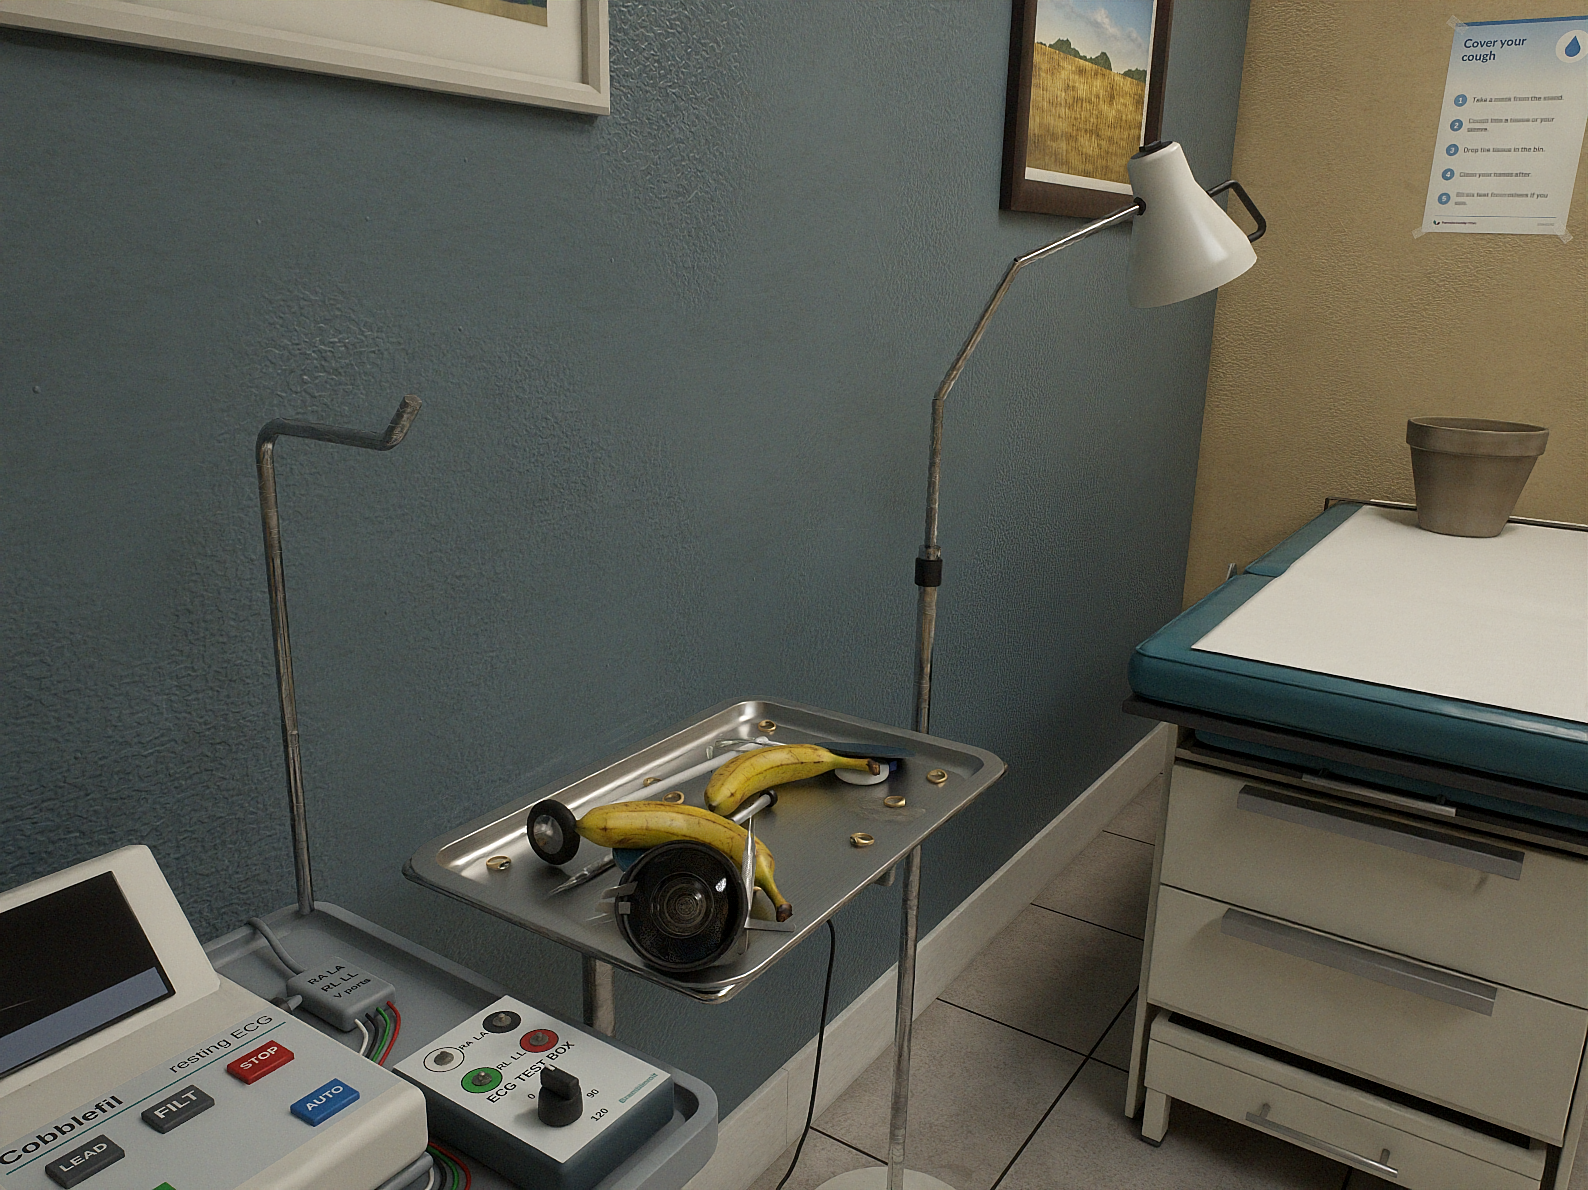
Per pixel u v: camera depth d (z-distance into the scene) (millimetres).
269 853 1044
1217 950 1787
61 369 840
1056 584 2477
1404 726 1516
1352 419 2946
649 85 1267
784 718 1307
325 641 1055
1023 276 2098
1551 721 1452
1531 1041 1573
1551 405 2714
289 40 914
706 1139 753
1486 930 1575
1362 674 1589
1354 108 2805
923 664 1462
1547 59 2587
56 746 881
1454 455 2359
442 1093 737
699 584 1484
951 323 1909
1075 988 2328
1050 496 2370
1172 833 1787
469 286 1118
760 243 1469
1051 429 2317
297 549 1017
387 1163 685
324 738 1071
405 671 1133
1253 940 1717
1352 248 2868
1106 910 2610
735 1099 1765
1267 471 3080
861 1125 1947
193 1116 674
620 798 1058
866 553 1811
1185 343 2911
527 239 1166
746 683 1605
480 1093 738
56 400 841
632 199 1275
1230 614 1845
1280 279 2969
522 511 1221
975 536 2117
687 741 1238
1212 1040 1834
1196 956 1807
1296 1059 1788
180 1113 670
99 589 887
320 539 1033
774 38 1424
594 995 1210
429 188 1064
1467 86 2675
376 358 1049
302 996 867
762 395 1525
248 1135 661
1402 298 2832
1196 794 1754
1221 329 3070
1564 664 1650
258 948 948
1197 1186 1837
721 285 1421
